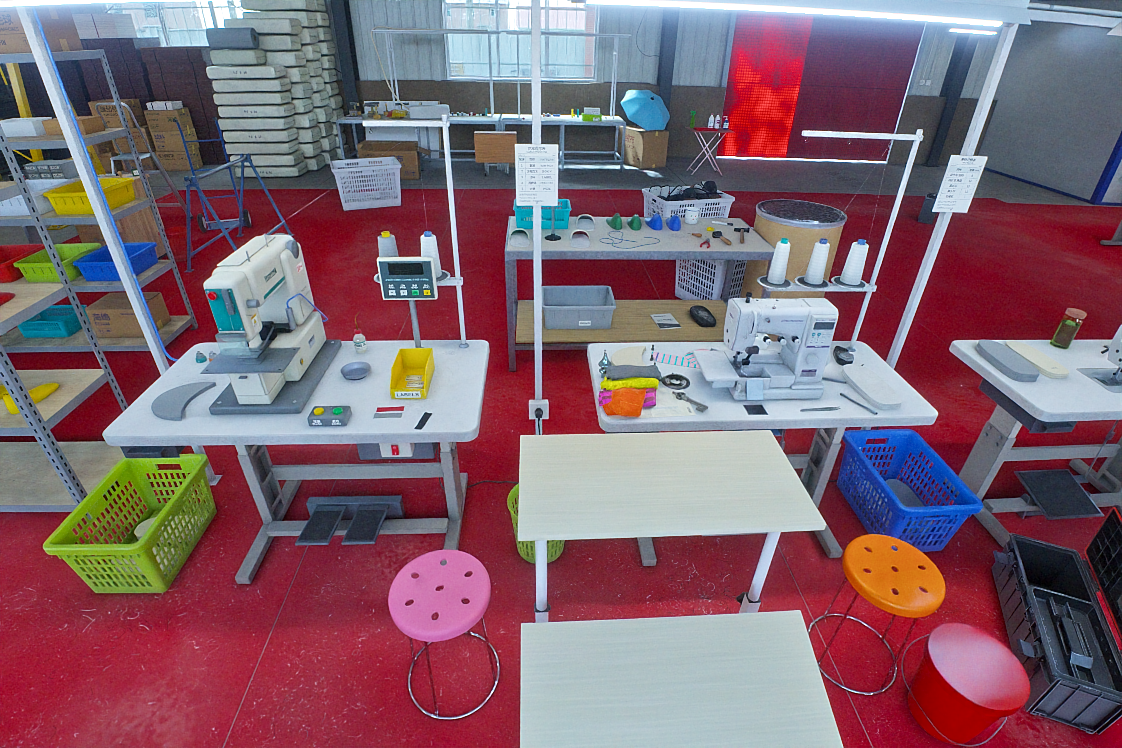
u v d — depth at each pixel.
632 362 2.081
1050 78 8.639
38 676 1.737
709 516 1.063
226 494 2.495
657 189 5.553
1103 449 2.512
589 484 1.134
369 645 1.893
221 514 2.389
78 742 1.575
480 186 7.725
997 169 9.799
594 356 2.152
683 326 3.637
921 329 4.134
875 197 7.796
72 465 2.484
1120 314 4.493
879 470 2.632
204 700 1.706
